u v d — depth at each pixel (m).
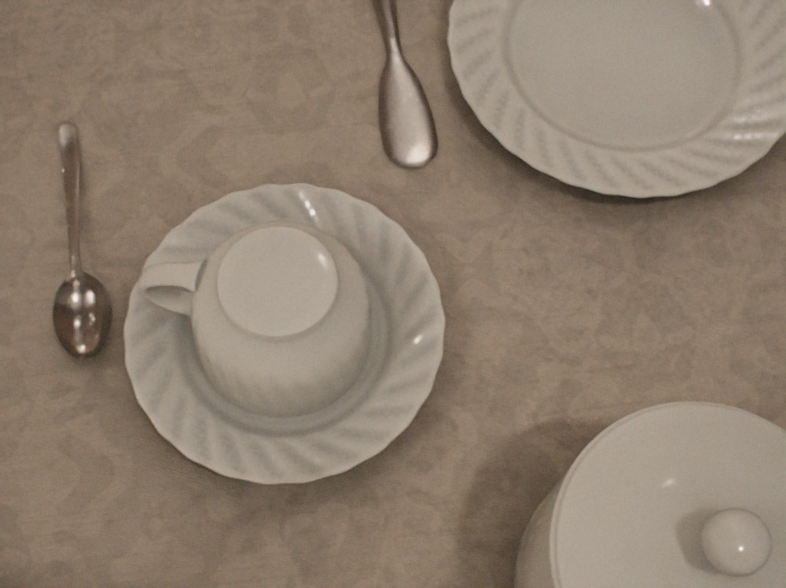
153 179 0.522
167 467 0.465
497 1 0.547
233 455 0.451
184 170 0.524
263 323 0.416
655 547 0.337
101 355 0.486
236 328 0.419
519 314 0.494
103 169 0.524
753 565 0.313
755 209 0.516
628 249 0.507
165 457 0.467
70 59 0.550
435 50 0.552
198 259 0.488
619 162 0.510
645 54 0.543
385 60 0.550
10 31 0.557
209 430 0.456
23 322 0.492
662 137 0.522
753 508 0.341
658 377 0.482
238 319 0.416
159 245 0.487
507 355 0.486
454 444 0.470
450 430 0.472
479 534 0.454
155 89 0.543
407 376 0.465
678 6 0.554
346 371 0.449
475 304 0.496
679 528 0.339
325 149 0.529
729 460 0.350
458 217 0.514
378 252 0.490
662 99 0.532
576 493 0.352
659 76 0.537
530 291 0.499
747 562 0.312
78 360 0.485
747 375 0.482
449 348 0.487
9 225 0.512
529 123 0.516
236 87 0.543
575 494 0.352
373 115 0.537
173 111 0.538
